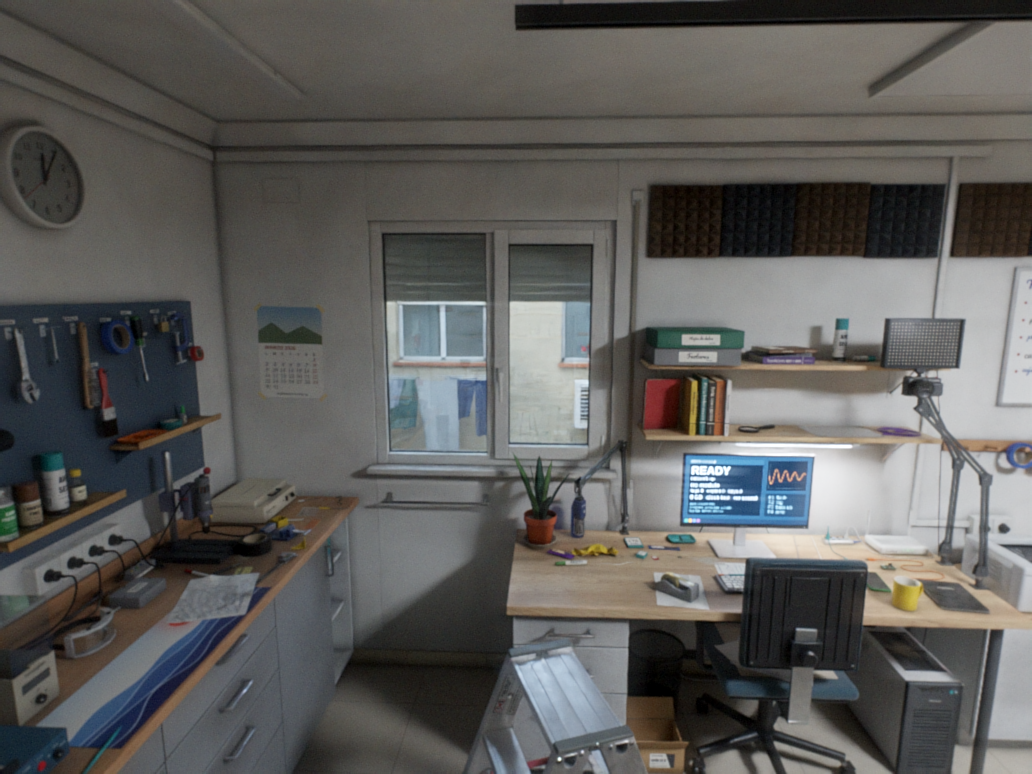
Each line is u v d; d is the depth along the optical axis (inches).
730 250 99.90
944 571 93.40
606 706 62.03
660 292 102.75
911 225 97.62
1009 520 104.70
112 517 79.93
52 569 68.39
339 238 103.87
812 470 97.11
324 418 109.39
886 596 85.66
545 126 97.29
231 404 109.80
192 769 61.67
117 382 78.96
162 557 83.16
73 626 65.77
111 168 79.06
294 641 86.50
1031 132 95.02
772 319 102.59
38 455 66.80
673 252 100.70
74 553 71.47
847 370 103.40
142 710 53.99
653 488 108.57
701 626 88.18
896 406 104.02
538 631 84.47
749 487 98.05
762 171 98.72
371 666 115.88
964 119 93.64
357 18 61.35
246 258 105.23
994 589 94.69
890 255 99.13
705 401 96.68
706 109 91.56
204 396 101.09
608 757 56.85
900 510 107.03
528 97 86.16
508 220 102.43
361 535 112.84
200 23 60.13
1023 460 104.50
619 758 57.26
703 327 101.47
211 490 103.51
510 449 108.78
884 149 96.46
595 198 100.70
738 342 93.09
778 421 105.45
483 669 115.07
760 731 91.80
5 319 62.56
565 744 55.75
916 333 90.12
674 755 89.75
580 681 65.91
